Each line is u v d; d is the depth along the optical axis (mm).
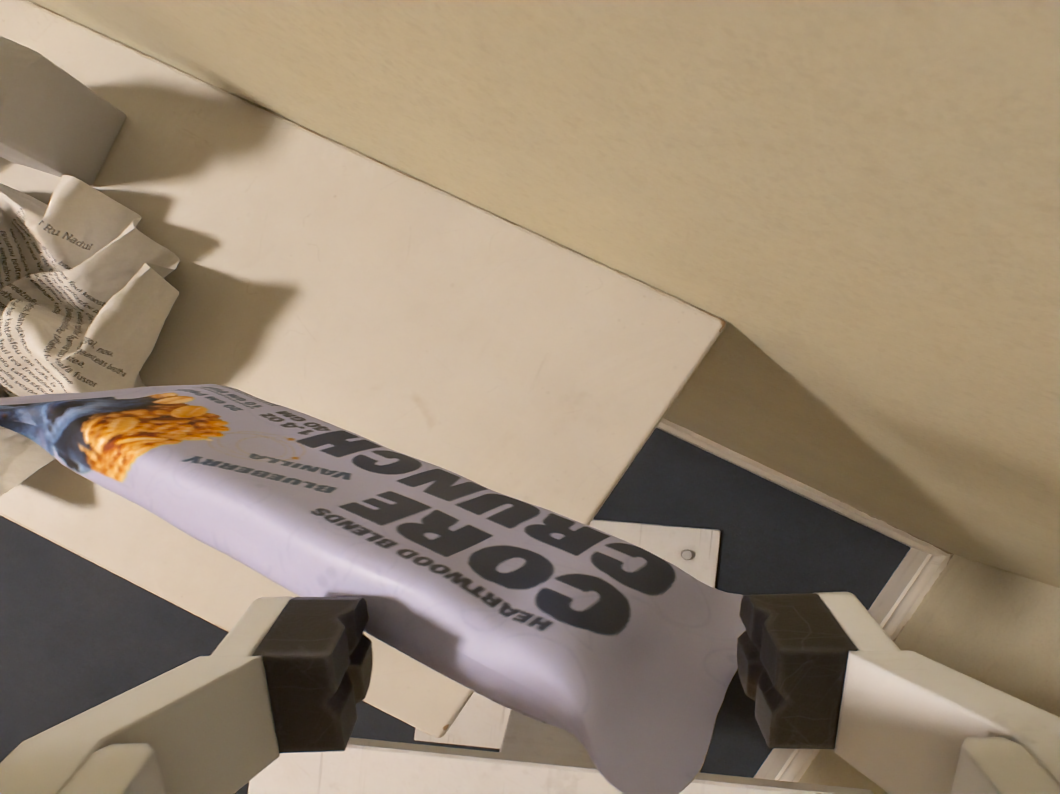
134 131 350
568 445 334
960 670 912
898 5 106
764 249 225
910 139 136
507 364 337
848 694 90
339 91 268
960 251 169
